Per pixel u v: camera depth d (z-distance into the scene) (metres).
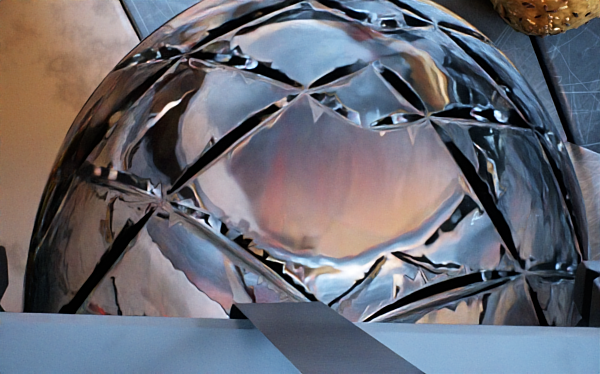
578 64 0.631
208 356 0.133
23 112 0.525
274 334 0.126
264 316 0.137
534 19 0.577
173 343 0.136
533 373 0.132
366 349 0.118
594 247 0.568
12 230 0.535
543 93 0.626
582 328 0.144
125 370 0.130
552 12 0.571
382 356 0.115
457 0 0.595
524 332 0.141
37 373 0.128
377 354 0.115
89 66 0.532
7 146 0.526
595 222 0.581
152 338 0.136
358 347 0.119
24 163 0.530
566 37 0.624
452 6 0.594
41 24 0.520
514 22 0.586
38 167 0.533
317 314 0.138
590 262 0.191
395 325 0.143
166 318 0.143
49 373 0.128
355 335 0.125
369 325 0.143
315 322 0.133
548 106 0.629
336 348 0.118
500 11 0.588
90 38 0.529
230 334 0.138
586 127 0.641
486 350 0.136
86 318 0.142
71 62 0.528
